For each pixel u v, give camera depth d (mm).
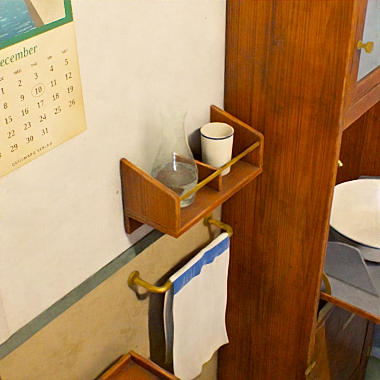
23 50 918
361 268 1493
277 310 1609
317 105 1272
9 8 875
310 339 1582
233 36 1324
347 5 1141
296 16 1214
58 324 1199
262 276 1588
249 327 1706
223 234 1465
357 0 1132
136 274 1349
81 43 1011
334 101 1244
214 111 1375
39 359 1186
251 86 1352
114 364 1348
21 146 976
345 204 1723
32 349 1160
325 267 1560
